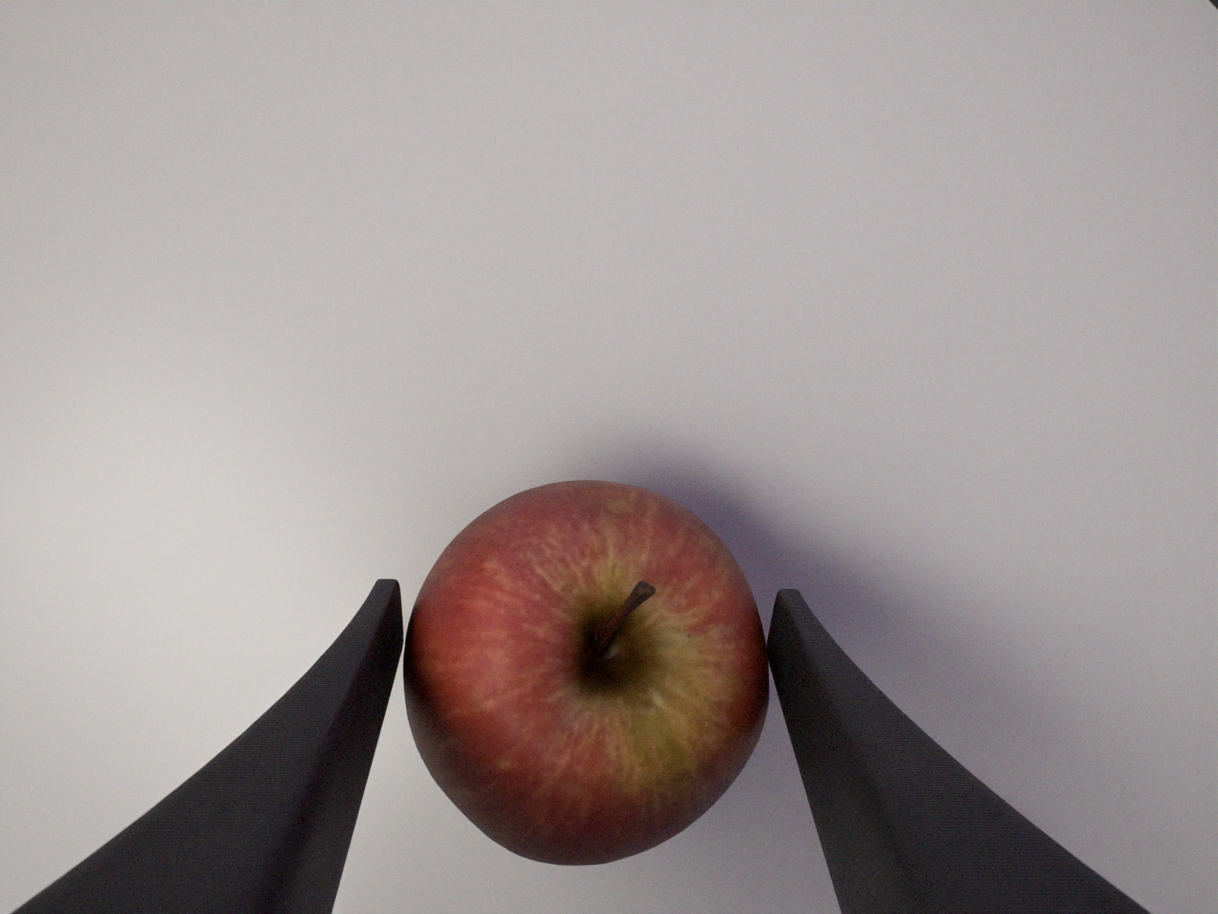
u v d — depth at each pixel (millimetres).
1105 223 180
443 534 166
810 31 177
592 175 172
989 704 173
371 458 166
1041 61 180
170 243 165
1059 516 176
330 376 166
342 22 170
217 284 165
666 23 175
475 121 171
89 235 164
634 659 117
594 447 169
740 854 168
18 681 159
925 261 176
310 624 164
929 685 172
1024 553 175
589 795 105
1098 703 175
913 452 174
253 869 74
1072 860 80
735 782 168
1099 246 179
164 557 162
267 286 166
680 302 172
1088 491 177
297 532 164
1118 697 175
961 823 83
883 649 172
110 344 163
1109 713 175
